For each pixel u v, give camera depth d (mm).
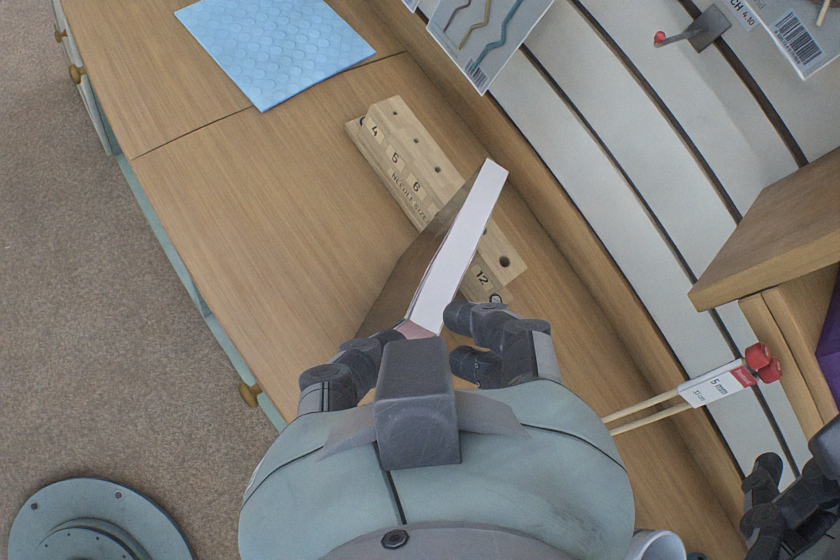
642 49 396
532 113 540
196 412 1152
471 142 626
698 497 589
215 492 1106
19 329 1021
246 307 458
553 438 96
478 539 61
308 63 568
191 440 1125
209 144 493
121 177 1251
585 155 515
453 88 613
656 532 441
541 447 92
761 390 470
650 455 579
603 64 436
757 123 347
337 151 549
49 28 1272
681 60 372
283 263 486
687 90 384
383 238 536
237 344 444
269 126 527
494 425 92
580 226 573
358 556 60
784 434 465
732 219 413
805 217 238
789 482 484
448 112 628
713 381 269
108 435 1045
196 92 506
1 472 890
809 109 303
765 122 341
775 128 338
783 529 166
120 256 1190
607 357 599
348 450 92
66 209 1161
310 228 508
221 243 467
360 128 555
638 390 603
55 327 1066
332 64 581
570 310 600
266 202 498
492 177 346
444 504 73
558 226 602
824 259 201
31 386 996
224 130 505
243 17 556
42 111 1199
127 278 1182
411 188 524
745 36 315
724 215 418
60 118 1218
